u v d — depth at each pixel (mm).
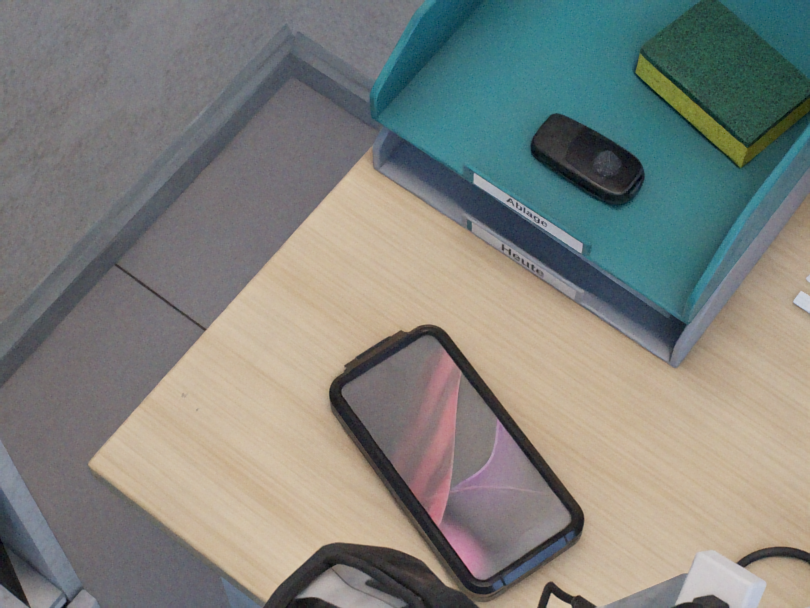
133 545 1919
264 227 2092
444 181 1253
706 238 1156
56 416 1988
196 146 2078
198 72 2014
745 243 1138
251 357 1199
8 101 1718
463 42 1227
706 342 1199
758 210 1109
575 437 1170
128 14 1814
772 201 1135
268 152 2137
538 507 1128
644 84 1210
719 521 1142
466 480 1137
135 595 1893
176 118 2033
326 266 1229
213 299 2050
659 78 1186
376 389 1166
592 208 1167
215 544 1140
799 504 1146
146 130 1989
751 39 1188
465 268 1227
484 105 1204
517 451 1145
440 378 1169
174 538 1160
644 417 1175
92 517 1934
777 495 1149
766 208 1130
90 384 2005
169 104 1999
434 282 1222
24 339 1984
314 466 1164
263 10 2060
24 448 1971
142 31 1857
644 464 1160
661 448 1165
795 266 1224
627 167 1163
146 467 1165
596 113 1200
